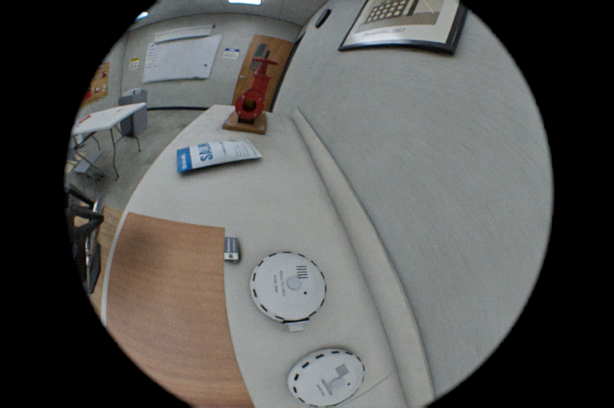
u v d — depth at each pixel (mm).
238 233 272
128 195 727
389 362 127
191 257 191
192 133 447
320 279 230
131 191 775
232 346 113
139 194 194
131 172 878
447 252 156
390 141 296
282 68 2452
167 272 145
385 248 282
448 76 130
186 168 294
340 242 356
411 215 238
